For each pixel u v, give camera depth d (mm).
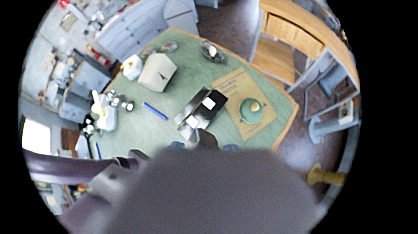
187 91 348
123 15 836
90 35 1155
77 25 760
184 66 384
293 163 718
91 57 1492
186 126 250
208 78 343
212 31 1593
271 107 256
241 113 260
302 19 179
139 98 396
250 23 1471
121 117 396
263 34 1320
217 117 298
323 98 717
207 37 1565
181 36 453
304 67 945
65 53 888
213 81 328
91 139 429
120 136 370
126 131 368
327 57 727
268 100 269
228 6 1845
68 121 1537
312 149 648
